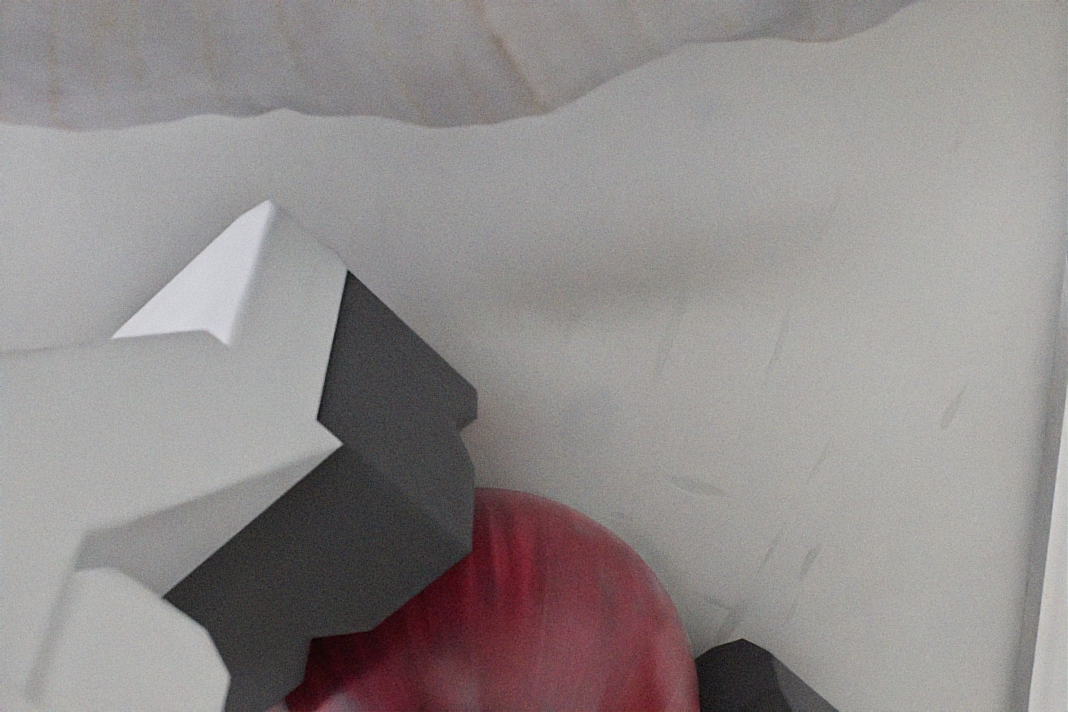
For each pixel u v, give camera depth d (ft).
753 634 0.319
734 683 0.287
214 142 0.264
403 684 0.229
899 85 0.281
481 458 0.294
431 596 0.234
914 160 0.287
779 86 0.278
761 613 0.317
